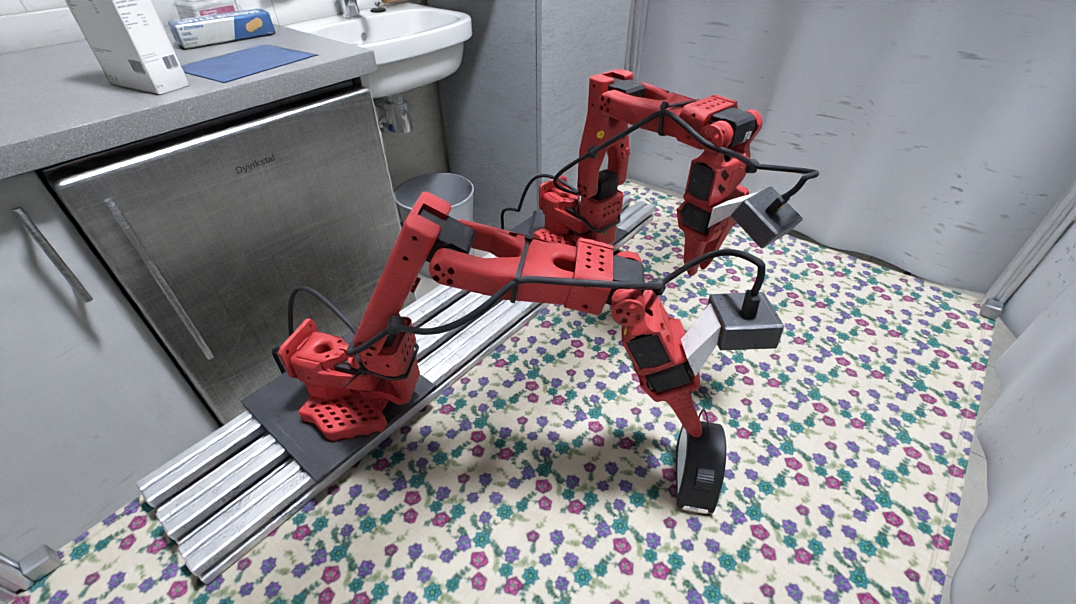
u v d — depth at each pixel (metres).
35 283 0.765
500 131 1.773
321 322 1.170
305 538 0.451
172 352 0.938
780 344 0.628
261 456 0.481
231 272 0.954
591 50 1.678
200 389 1.009
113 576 0.428
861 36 0.641
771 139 0.768
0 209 0.701
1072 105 0.545
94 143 0.719
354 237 1.141
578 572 0.426
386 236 1.213
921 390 0.570
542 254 0.373
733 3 0.712
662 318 0.385
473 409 0.558
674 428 0.535
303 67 0.902
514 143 1.759
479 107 1.779
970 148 0.624
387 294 0.377
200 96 0.795
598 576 0.423
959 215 0.661
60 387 0.849
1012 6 0.543
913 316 0.664
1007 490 0.443
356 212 1.116
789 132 0.750
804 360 0.607
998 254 0.662
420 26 1.563
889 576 0.420
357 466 0.505
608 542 0.445
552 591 0.415
